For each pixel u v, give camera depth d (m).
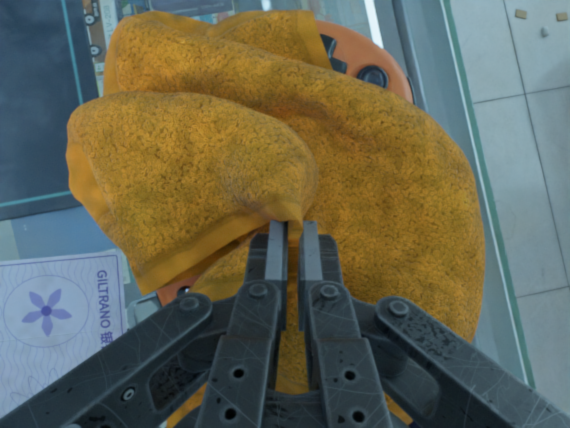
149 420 0.097
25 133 0.204
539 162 1.189
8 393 0.199
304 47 0.170
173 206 0.154
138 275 0.167
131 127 0.150
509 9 1.211
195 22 0.200
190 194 0.155
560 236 1.179
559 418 0.079
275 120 0.149
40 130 0.204
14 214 0.201
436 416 0.095
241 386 0.079
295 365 0.157
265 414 0.080
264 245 0.138
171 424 0.199
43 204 0.202
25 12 0.207
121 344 0.094
